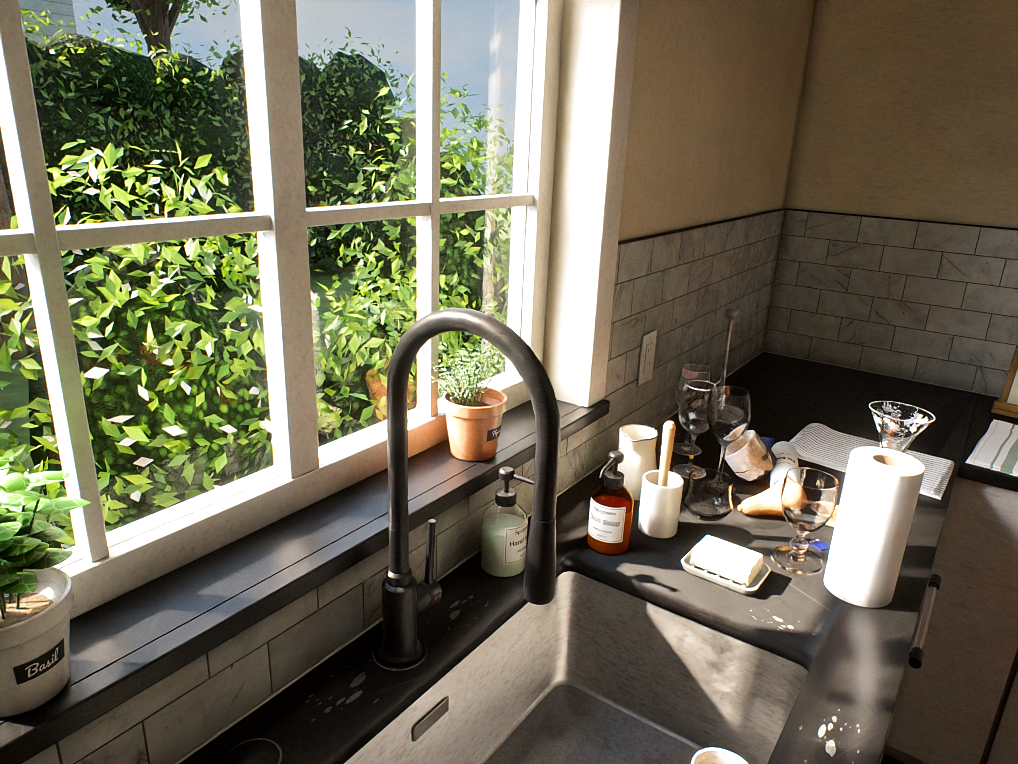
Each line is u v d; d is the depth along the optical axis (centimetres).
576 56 125.1
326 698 88.4
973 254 203.1
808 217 225.5
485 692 108.0
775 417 185.6
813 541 127.8
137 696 72.7
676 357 178.1
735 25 164.1
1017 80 188.8
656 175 147.3
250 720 84.7
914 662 116.1
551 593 78.3
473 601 107.8
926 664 179.3
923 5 196.3
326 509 100.1
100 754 70.7
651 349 161.5
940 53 196.7
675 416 183.4
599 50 122.4
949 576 171.2
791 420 184.0
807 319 233.2
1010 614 165.6
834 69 212.1
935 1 194.6
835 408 193.8
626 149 134.2
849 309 225.3
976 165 198.3
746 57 174.2
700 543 118.3
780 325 238.7
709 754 104.6
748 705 108.5
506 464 117.8
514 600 109.0
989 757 176.1
